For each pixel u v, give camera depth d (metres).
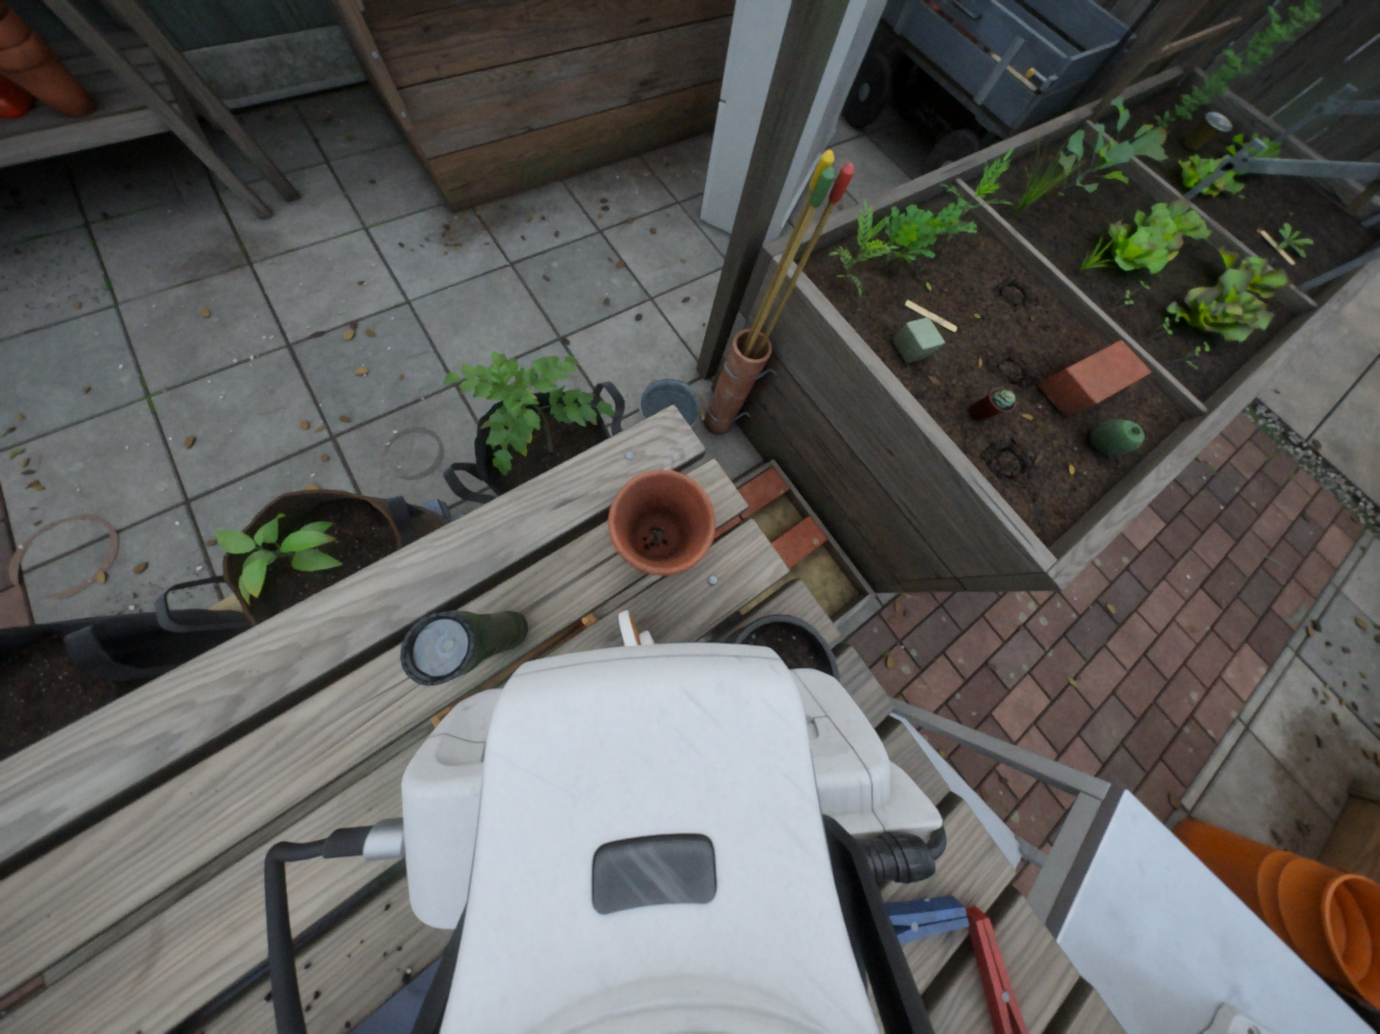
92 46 0.889
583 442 0.821
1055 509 0.689
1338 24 1.061
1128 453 0.745
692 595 0.292
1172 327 0.866
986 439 0.719
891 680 1.062
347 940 0.213
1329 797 1.097
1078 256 0.916
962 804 0.269
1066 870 0.410
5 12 0.875
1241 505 1.386
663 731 0.064
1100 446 0.716
